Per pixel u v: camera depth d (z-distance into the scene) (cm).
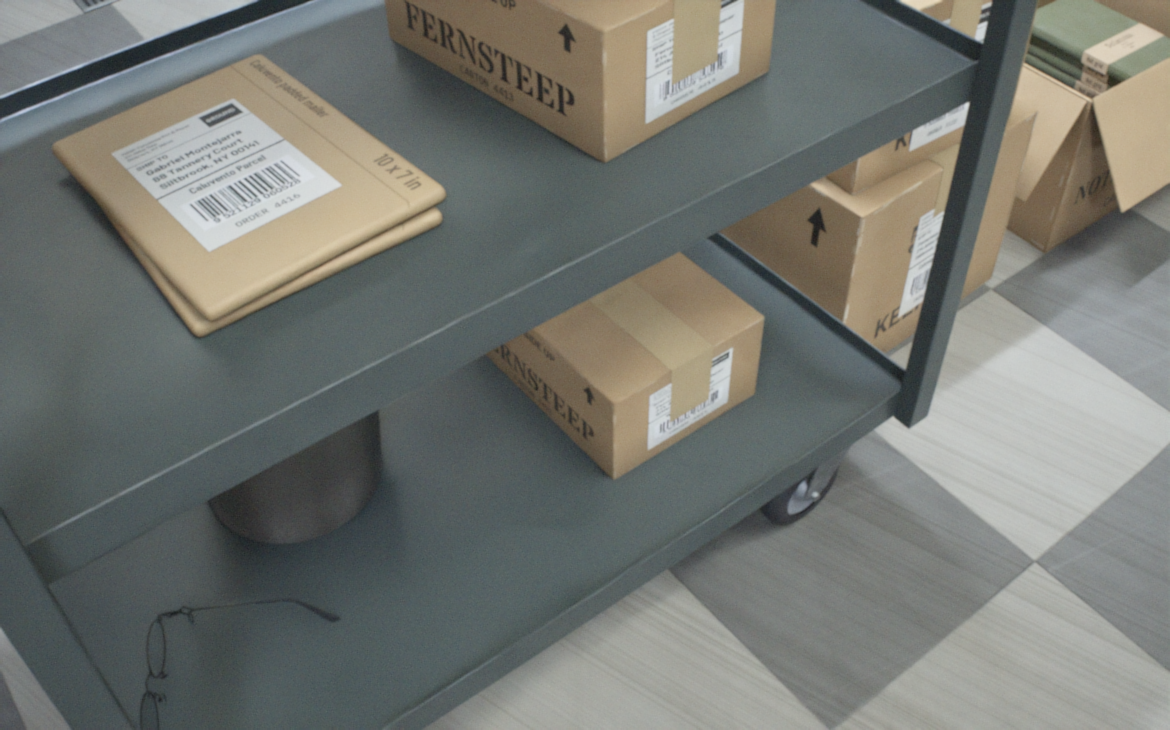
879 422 115.3
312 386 67.2
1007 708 107.6
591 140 81.6
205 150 80.2
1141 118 141.7
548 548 104.0
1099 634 112.9
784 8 97.7
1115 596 116.1
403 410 116.0
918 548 121.1
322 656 96.5
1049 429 132.3
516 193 79.8
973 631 113.8
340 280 73.8
